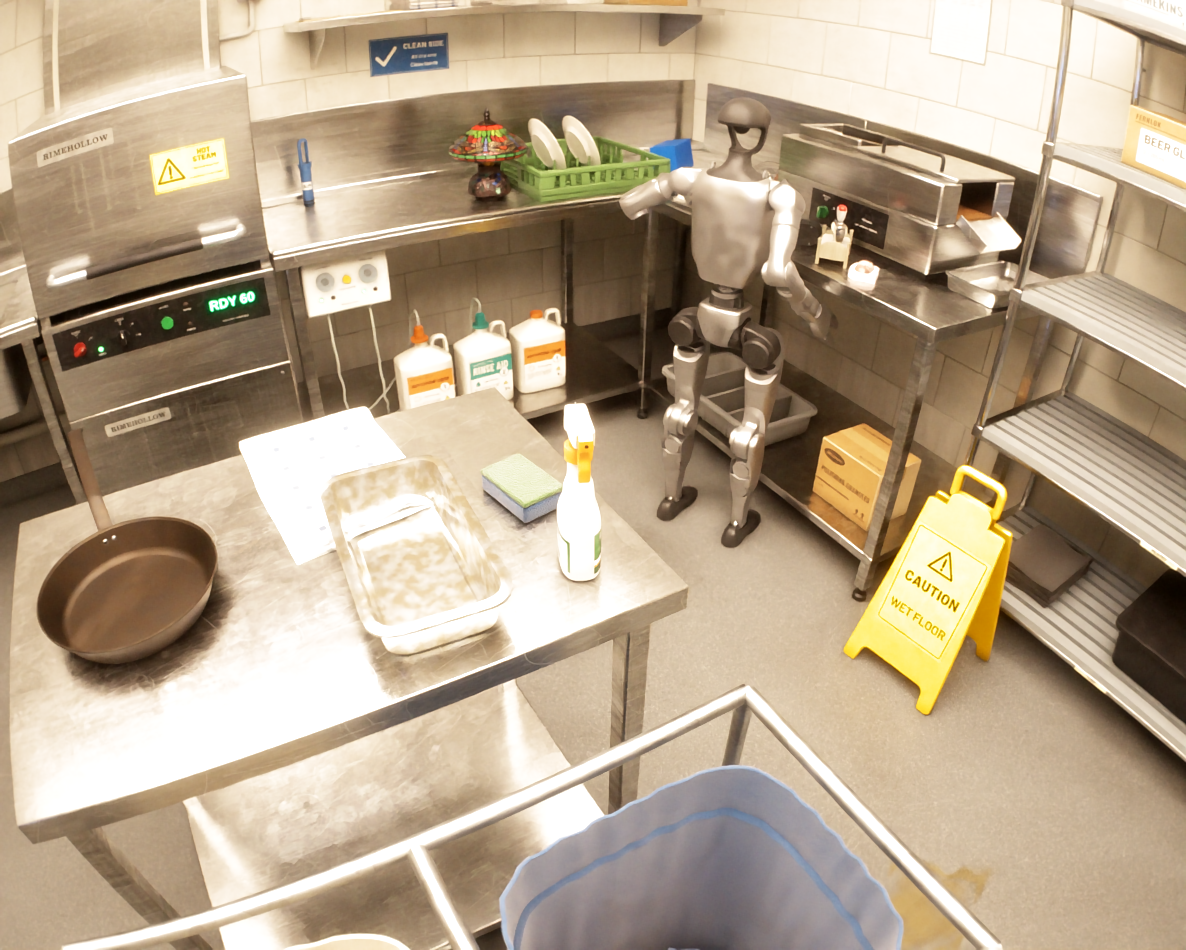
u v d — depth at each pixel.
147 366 1.927
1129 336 1.493
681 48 3.034
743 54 2.838
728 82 2.971
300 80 2.355
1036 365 2.111
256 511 1.064
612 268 3.466
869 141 2.226
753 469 2.284
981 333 2.339
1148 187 1.289
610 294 3.536
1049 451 1.796
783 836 0.834
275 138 2.404
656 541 2.449
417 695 0.815
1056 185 1.913
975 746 1.801
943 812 1.647
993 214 1.942
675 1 2.642
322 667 0.836
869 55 2.332
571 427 0.848
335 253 2.064
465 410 1.310
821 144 2.093
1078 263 1.938
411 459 1.060
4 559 2.215
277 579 0.950
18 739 0.693
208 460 2.171
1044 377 2.178
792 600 2.241
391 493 1.063
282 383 2.183
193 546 0.962
